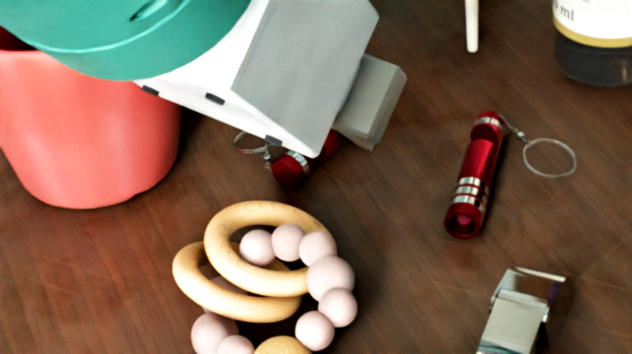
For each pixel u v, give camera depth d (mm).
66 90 581
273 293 550
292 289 551
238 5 357
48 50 348
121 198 637
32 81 577
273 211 585
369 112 463
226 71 378
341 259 545
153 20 335
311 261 549
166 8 333
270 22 386
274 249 556
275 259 588
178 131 651
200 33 353
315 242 548
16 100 588
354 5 438
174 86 422
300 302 566
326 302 531
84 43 336
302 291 554
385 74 464
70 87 580
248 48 380
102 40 335
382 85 463
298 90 422
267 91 402
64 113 591
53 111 590
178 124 647
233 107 407
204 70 380
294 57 410
